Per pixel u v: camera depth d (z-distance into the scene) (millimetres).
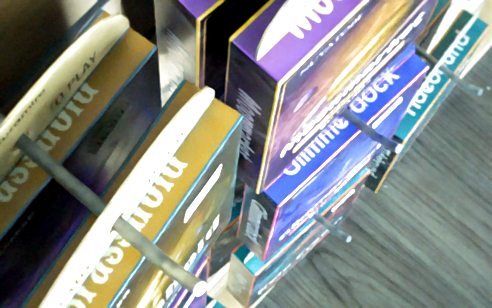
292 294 1692
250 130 490
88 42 393
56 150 411
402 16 507
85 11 470
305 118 508
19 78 474
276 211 655
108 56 421
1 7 405
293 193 646
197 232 481
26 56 454
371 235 1718
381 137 633
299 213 727
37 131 405
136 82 426
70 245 402
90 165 443
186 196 408
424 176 1743
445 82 908
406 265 1709
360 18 441
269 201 650
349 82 527
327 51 438
